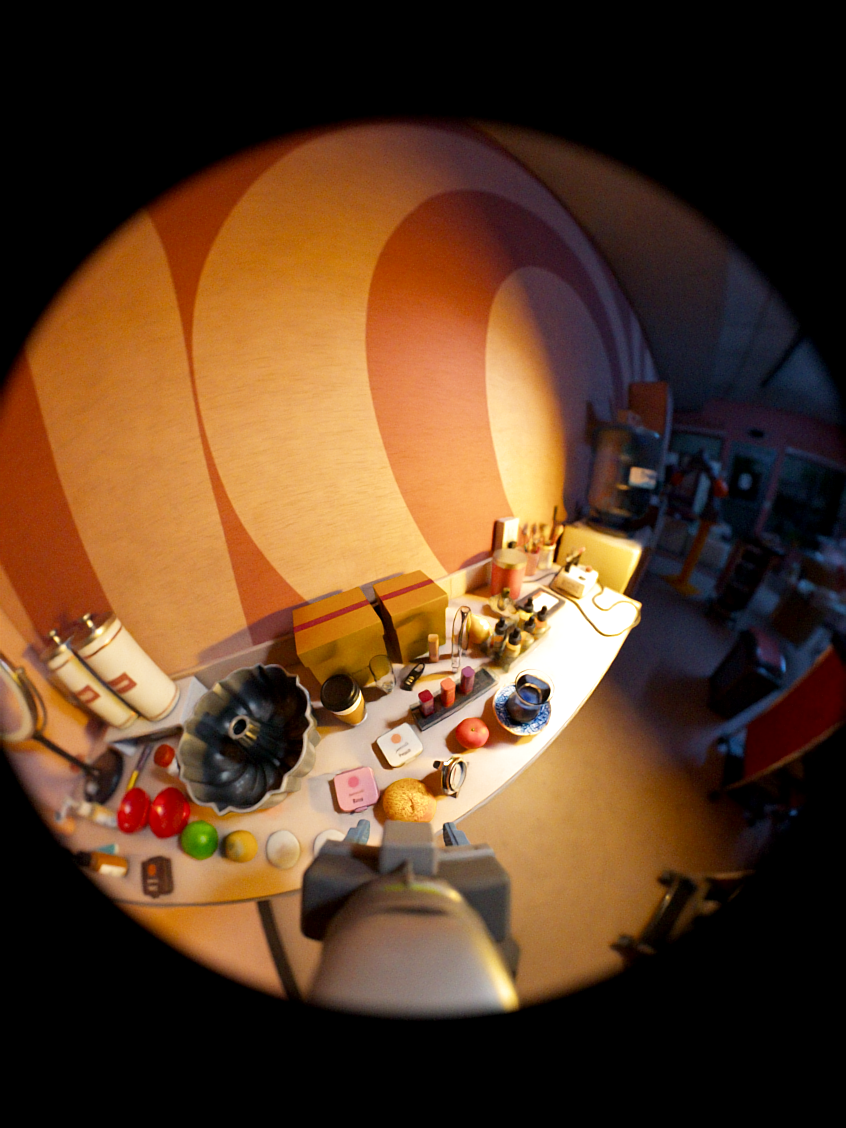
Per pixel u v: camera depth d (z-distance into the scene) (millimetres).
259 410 247
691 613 1197
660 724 628
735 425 1261
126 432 133
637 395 864
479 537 614
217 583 311
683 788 311
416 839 65
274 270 130
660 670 898
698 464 1073
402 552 501
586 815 432
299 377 254
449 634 511
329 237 125
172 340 114
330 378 278
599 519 753
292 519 350
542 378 493
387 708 351
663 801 321
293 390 260
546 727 279
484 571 660
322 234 116
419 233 166
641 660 1017
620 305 531
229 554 308
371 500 414
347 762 260
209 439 223
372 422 349
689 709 603
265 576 359
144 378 116
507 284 299
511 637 383
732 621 847
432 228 163
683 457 1891
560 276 326
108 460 128
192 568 275
